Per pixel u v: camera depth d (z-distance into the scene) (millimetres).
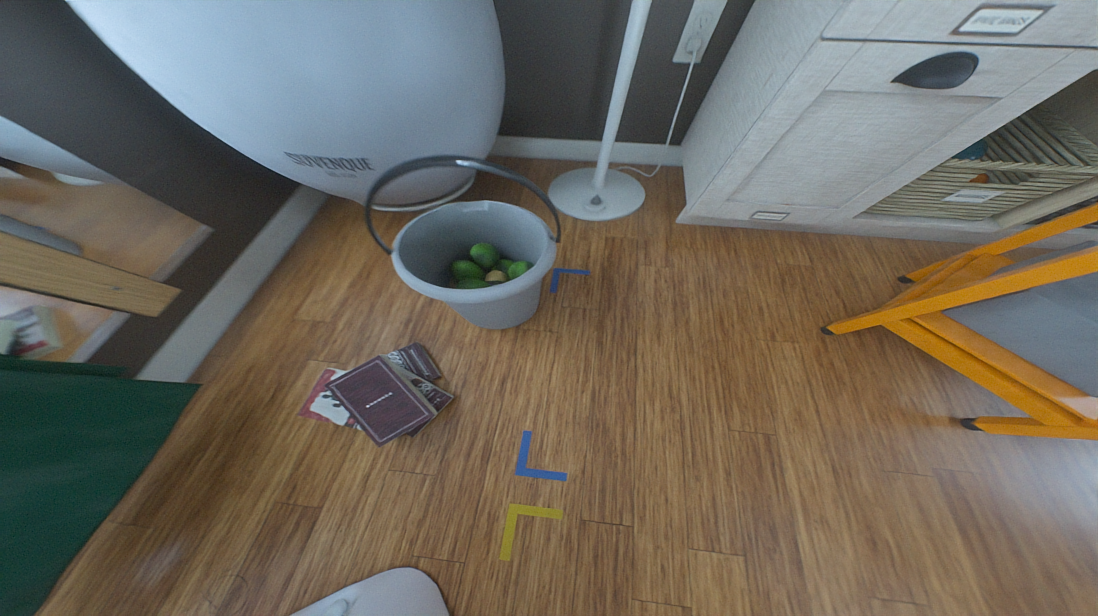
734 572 457
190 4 298
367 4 328
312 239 804
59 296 450
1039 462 528
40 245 417
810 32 395
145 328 549
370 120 418
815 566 460
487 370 619
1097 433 422
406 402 513
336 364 628
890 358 625
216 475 528
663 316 679
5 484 342
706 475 522
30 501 361
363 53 355
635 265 752
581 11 610
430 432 560
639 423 565
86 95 445
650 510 497
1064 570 455
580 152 933
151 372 562
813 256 761
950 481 514
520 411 578
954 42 368
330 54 345
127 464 441
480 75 462
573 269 747
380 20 341
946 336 494
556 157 961
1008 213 663
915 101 433
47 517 376
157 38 325
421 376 595
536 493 511
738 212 688
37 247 415
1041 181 559
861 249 772
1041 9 327
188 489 518
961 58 372
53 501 379
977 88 405
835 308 686
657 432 557
